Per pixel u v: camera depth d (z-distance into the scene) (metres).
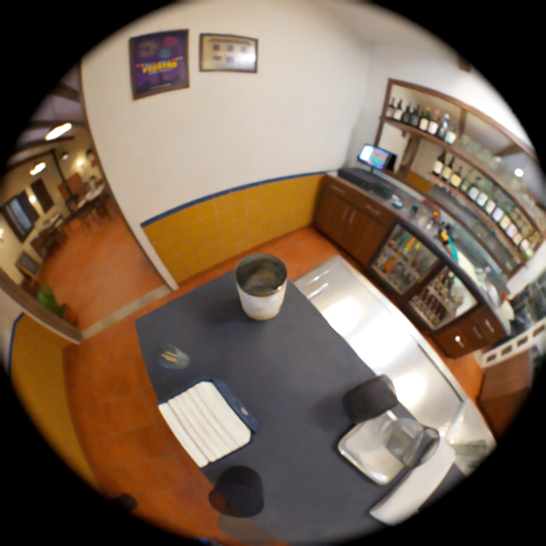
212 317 0.346
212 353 0.295
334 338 0.326
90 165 2.857
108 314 1.301
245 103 0.766
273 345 0.315
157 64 0.266
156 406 0.848
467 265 0.808
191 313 0.348
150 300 1.496
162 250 1.222
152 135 0.609
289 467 0.150
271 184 1.456
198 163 0.941
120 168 0.611
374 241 1.546
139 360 1.079
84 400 0.588
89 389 0.699
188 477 0.462
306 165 1.512
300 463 0.156
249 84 0.655
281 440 0.191
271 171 1.350
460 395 0.268
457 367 0.956
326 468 0.143
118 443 0.463
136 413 0.747
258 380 0.268
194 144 0.822
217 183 1.146
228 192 1.259
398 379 0.407
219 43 0.310
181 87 0.469
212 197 1.203
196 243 1.414
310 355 0.303
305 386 0.262
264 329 0.337
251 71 0.566
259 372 0.278
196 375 0.262
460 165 0.641
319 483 0.119
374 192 1.395
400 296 1.454
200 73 0.454
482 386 0.622
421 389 0.360
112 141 0.462
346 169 1.502
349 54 0.560
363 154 1.446
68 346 0.833
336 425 0.205
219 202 1.278
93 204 2.316
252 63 0.517
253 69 0.561
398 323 0.542
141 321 0.318
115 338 1.152
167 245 1.226
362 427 0.194
